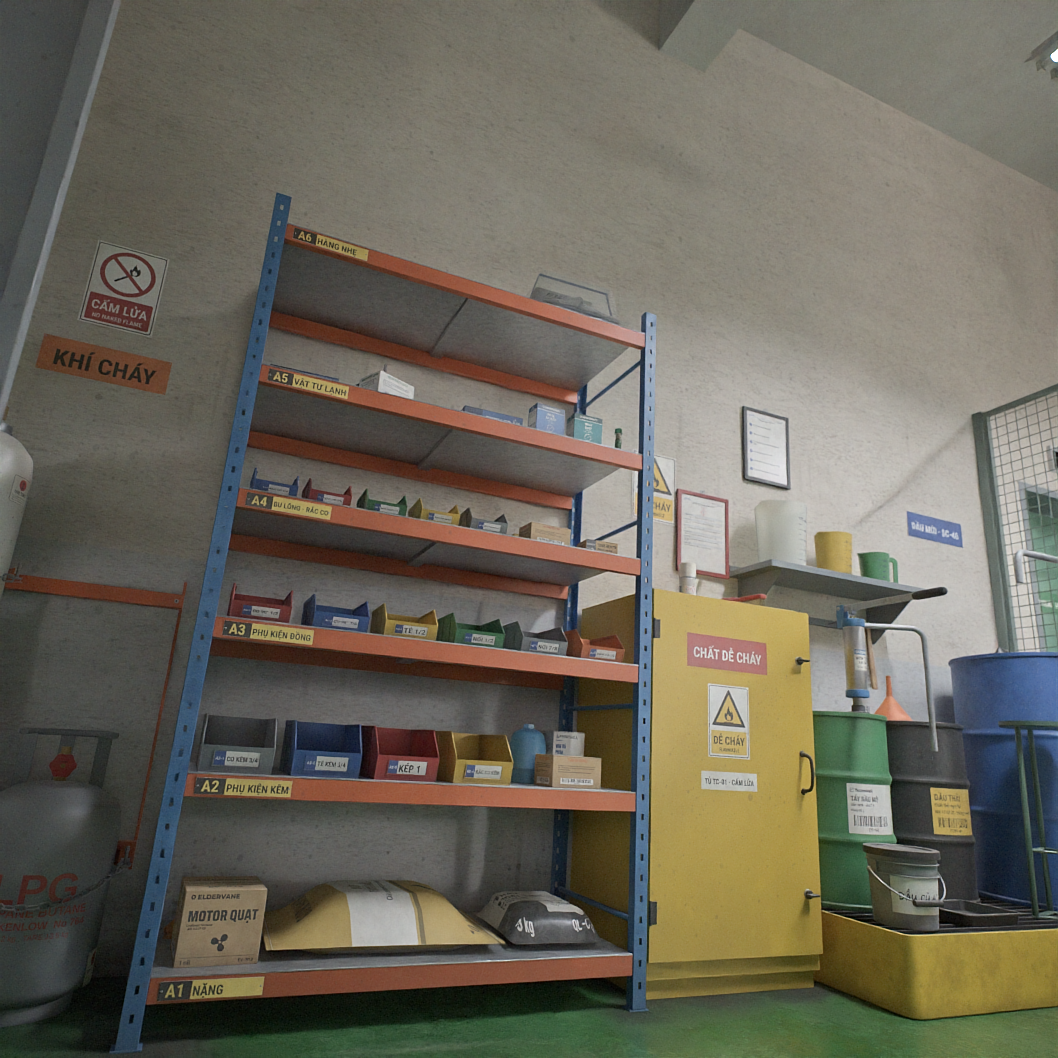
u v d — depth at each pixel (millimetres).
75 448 2131
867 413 3525
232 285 2429
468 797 1837
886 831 2415
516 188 2996
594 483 2564
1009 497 3810
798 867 2218
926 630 3342
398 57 2914
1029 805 2677
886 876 2153
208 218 2450
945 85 4065
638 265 3163
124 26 2490
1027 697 2761
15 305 956
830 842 2383
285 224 1997
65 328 2195
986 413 3779
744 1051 1665
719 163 3521
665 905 2019
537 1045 1622
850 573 2975
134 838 1958
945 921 2261
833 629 3122
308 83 2723
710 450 3082
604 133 3265
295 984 1595
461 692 2417
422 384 2621
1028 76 3981
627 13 3509
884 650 3210
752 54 3818
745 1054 1649
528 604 2586
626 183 3247
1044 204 4645
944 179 4259
